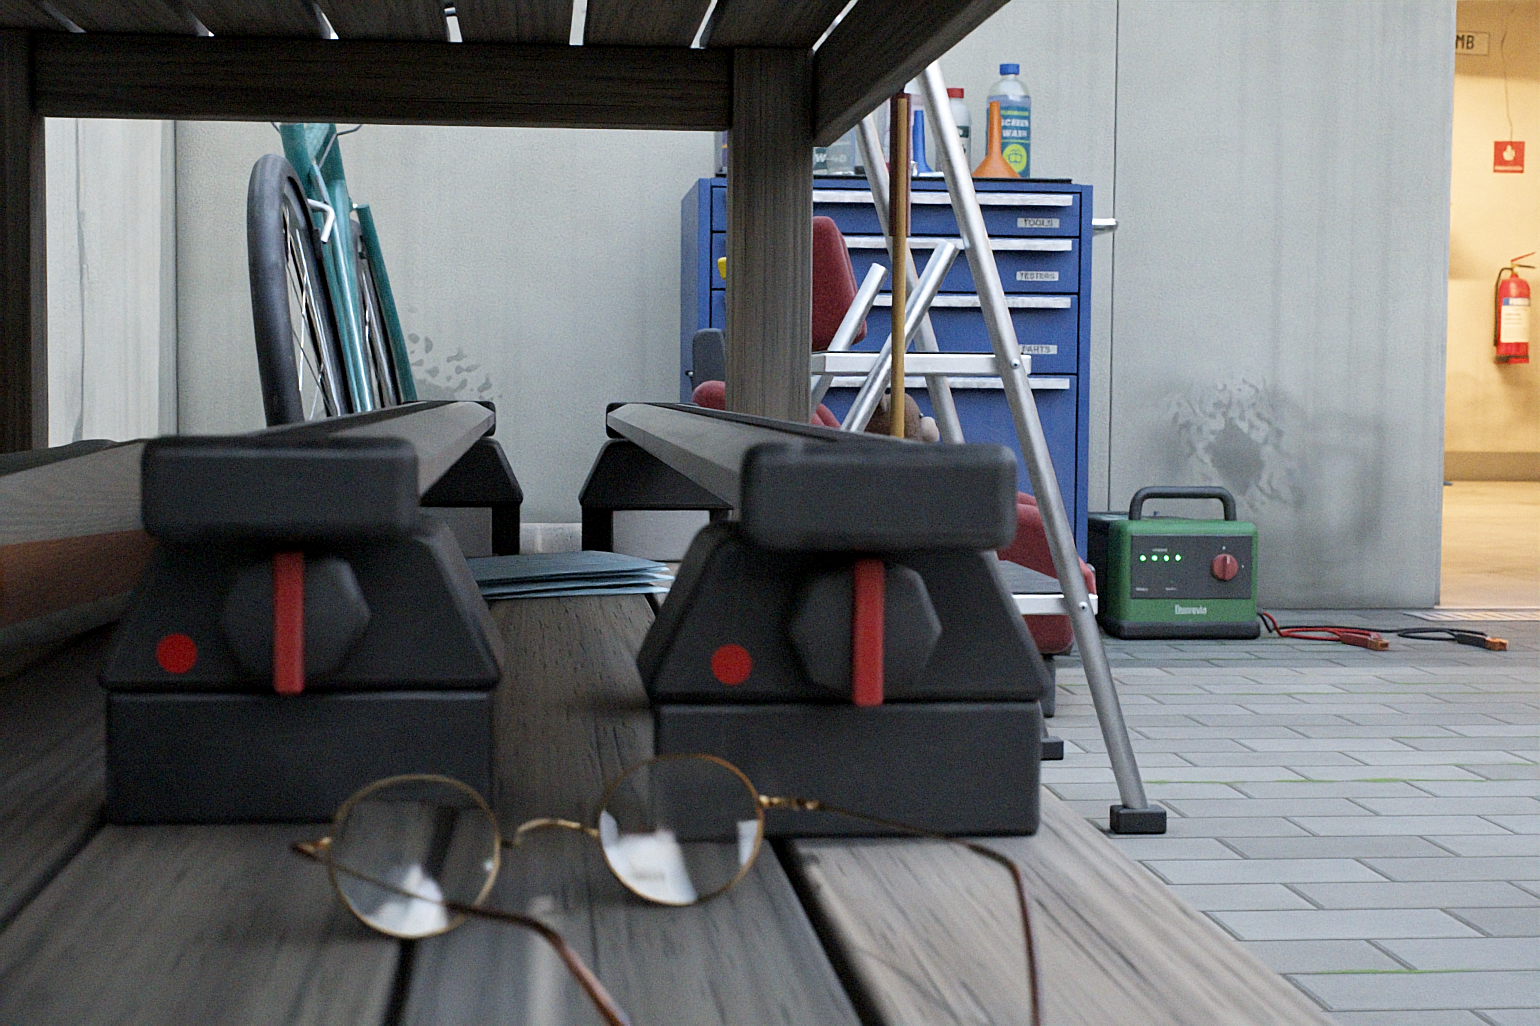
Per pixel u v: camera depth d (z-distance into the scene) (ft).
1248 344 14.487
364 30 6.275
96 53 6.352
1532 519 24.984
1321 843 7.106
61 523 2.902
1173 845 7.052
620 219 14.051
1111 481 14.452
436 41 6.447
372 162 13.884
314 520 1.973
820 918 1.858
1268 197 14.444
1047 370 12.604
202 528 1.966
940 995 1.582
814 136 6.539
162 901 1.847
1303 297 14.504
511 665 3.397
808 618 2.010
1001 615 2.114
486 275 13.991
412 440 2.454
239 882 1.919
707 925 1.779
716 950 1.701
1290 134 14.434
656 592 4.581
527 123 6.502
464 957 1.675
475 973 1.630
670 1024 1.504
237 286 13.848
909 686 2.029
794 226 6.528
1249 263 14.457
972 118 14.229
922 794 2.124
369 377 10.861
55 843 2.074
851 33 5.770
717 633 2.089
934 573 2.106
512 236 13.993
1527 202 34.933
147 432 12.814
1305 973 5.528
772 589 2.092
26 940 1.717
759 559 2.089
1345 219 14.501
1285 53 14.400
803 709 2.109
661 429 3.471
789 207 6.524
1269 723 9.635
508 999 1.562
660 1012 1.533
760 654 2.094
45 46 6.338
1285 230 14.467
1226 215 14.424
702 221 12.369
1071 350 12.611
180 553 2.134
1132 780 7.220
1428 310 14.589
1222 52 14.360
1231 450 14.513
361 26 6.205
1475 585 16.500
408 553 2.155
